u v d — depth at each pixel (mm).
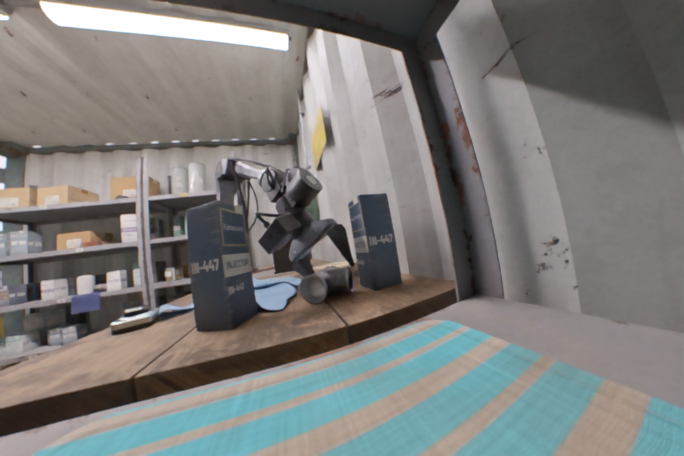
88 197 1296
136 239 1261
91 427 73
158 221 1498
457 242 196
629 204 115
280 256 796
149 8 712
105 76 950
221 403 87
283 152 2104
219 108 1437
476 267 194
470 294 194
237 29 852
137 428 73
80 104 1070
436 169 199
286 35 941
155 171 1628
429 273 357
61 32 706
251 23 886
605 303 125
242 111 1529
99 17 653
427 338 126
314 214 1266
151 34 823
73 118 1151
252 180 1923
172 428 72
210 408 84
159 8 724
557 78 136
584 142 129
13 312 1128
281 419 75
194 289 210
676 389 51
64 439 67
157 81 1068
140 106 1219
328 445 61
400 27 201
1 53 705
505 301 160
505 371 79
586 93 125
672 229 101
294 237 335
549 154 145
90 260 1357
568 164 137
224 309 204
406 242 389
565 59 131
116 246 1145
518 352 90
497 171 192
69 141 1323
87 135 1321
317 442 63
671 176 100
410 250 383
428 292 237
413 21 195
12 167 1218
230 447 63
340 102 664
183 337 195
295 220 305
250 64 1112
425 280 302
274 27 921
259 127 1775
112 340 196
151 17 715
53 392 103
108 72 937
